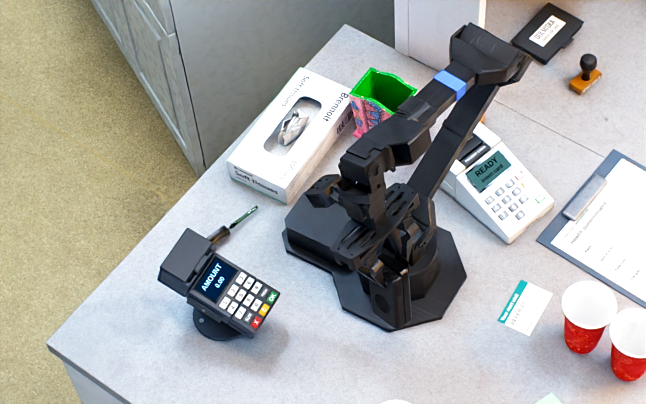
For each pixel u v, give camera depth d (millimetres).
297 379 1992
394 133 1764
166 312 2071
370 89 2212
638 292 2041
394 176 2195
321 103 2228
